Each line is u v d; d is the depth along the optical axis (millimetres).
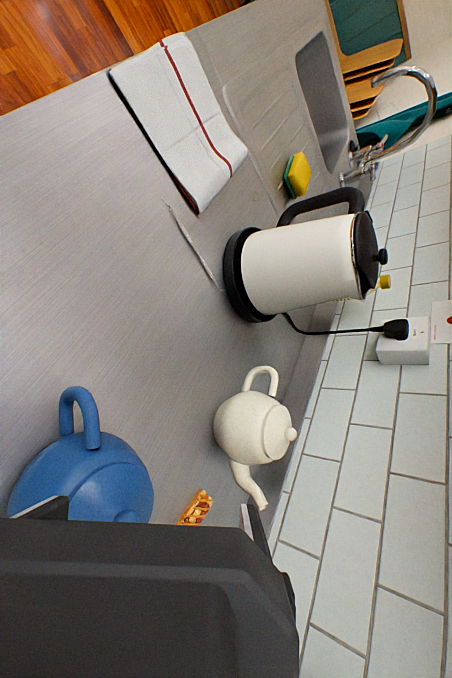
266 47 656
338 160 1009
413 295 675
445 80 1483
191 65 460
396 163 1145
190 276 456
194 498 445
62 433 282
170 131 426
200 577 77
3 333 271
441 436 463
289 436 428
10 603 67
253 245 496
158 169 414
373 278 451
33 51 1094
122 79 367
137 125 390
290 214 557
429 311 625
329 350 696
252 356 577
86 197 334
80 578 76
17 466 276
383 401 548
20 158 285
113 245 358
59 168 313
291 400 650
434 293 649
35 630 61
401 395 538
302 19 811
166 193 424
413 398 523
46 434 295
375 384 578
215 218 505
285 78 731
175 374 427
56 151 311
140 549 86
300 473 539
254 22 620
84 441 262
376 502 449
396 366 581
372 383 583
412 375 552
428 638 338
